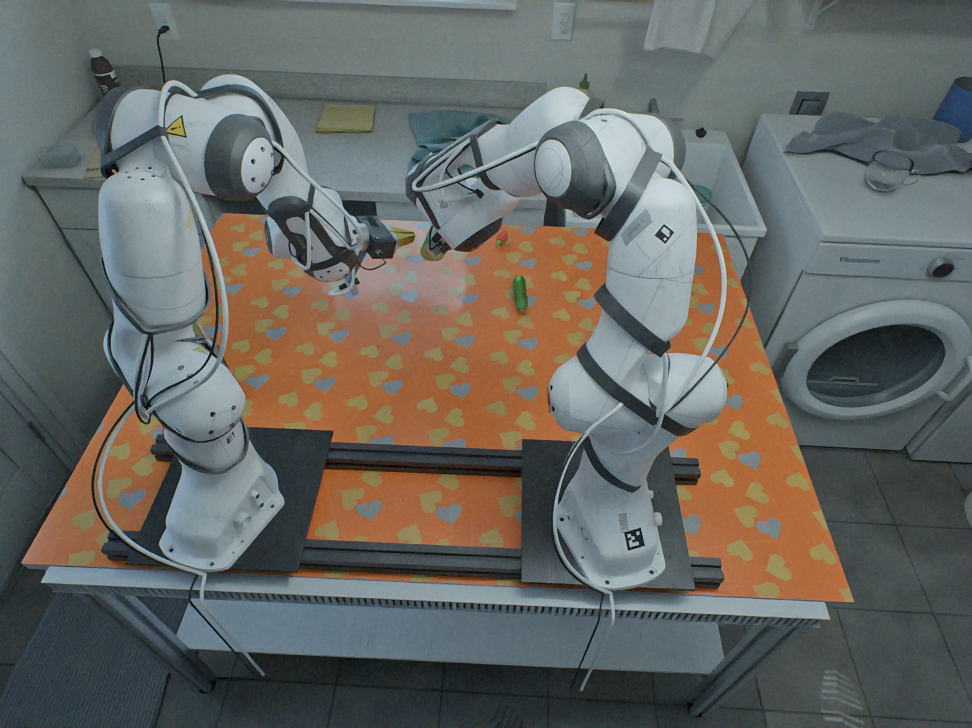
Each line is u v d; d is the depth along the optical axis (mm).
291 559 1059
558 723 1721
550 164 743
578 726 1717
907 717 1749
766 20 2006
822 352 1916
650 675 1809
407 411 1336
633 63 2126
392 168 1951
